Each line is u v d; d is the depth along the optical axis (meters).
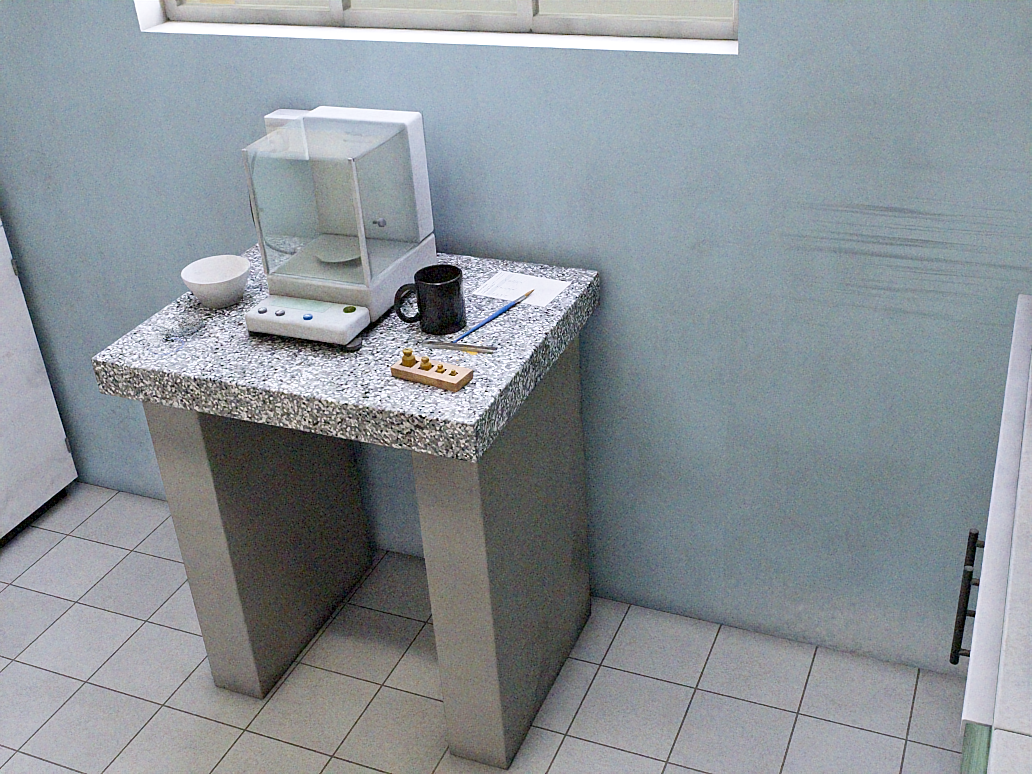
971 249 1.912
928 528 2.194
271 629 2.392
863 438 2.157
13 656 2.570
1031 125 1.786
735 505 2.342
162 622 2.634
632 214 2.123
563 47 2.023
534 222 2.212
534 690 2.277
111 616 2.664
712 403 2.249
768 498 2.303
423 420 1.779
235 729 2.338
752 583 2.420
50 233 2.741
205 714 2.379
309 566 2.495
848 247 1.993
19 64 2.528
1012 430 1.508
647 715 2.296
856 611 2.350
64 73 2.491
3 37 2.510
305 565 2.479
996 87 1.779
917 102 1.835
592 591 2.608
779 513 2.310
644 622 2.526
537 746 2.247
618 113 2.040
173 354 2.006
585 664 2.428
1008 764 1.013
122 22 2.367
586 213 2.159
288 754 2.272
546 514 2.195
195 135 2.432
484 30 2.158
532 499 2.113
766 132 1.953
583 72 2.029
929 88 1.818
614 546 2.519
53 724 2.384
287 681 2.445
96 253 2.713
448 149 2.209
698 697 2.327
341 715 2.351
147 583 2.758
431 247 2.171
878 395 2.103
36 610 2.701
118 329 2.807
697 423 2.284
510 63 2.075
